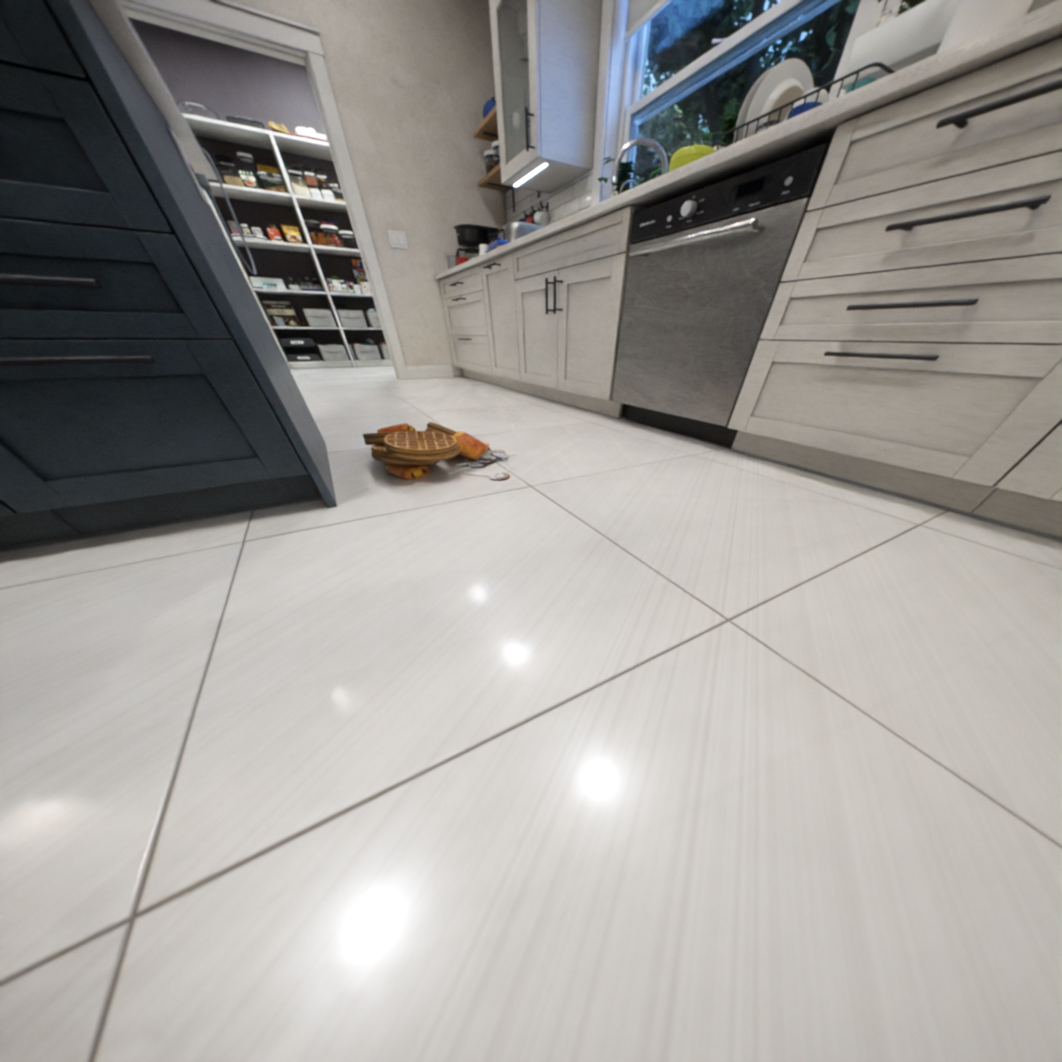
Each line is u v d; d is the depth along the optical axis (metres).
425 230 2.522
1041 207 0.546
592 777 0.315
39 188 0.408
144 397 0.556
